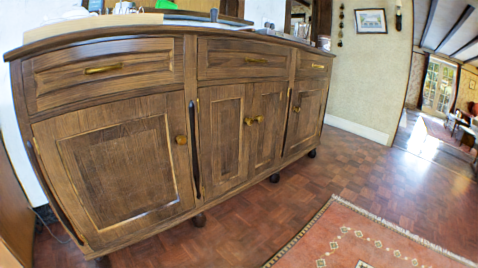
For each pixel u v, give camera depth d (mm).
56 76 282
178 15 759
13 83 186
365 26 1637
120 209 517
